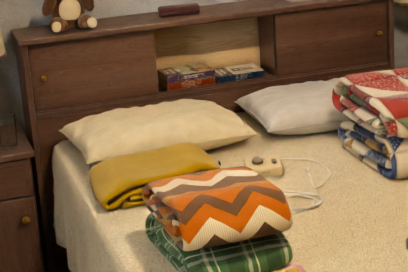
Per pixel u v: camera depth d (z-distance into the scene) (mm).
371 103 3292
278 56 4103
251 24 4258
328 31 4138
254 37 4277
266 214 2600
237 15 3980
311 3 4062
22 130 3985
